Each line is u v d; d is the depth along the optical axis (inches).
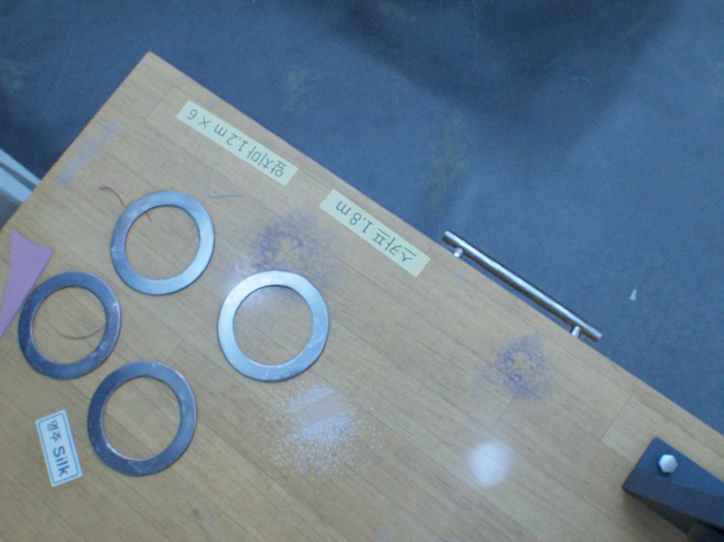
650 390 21.10
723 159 54.53
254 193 23.89
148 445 22.35
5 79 63.16
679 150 55.07
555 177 55.65
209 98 24.88
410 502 21.12
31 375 23.29
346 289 22.80
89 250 24.07
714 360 51.26
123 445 22.43
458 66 58.68
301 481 21.59
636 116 56.07
